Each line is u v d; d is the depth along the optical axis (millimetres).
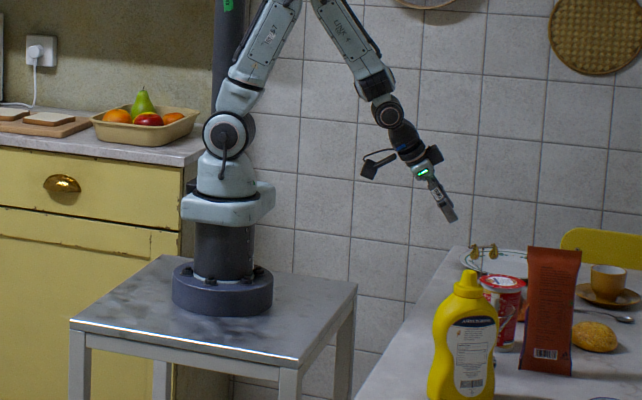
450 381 1661
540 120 2862
